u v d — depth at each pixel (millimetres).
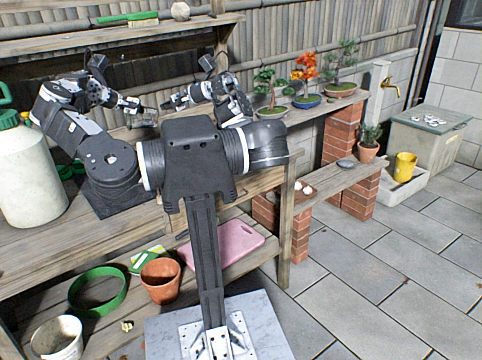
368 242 2170
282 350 1090
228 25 1451
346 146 2213
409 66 2938
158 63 1662
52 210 1068
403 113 2779
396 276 1930
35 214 1037
